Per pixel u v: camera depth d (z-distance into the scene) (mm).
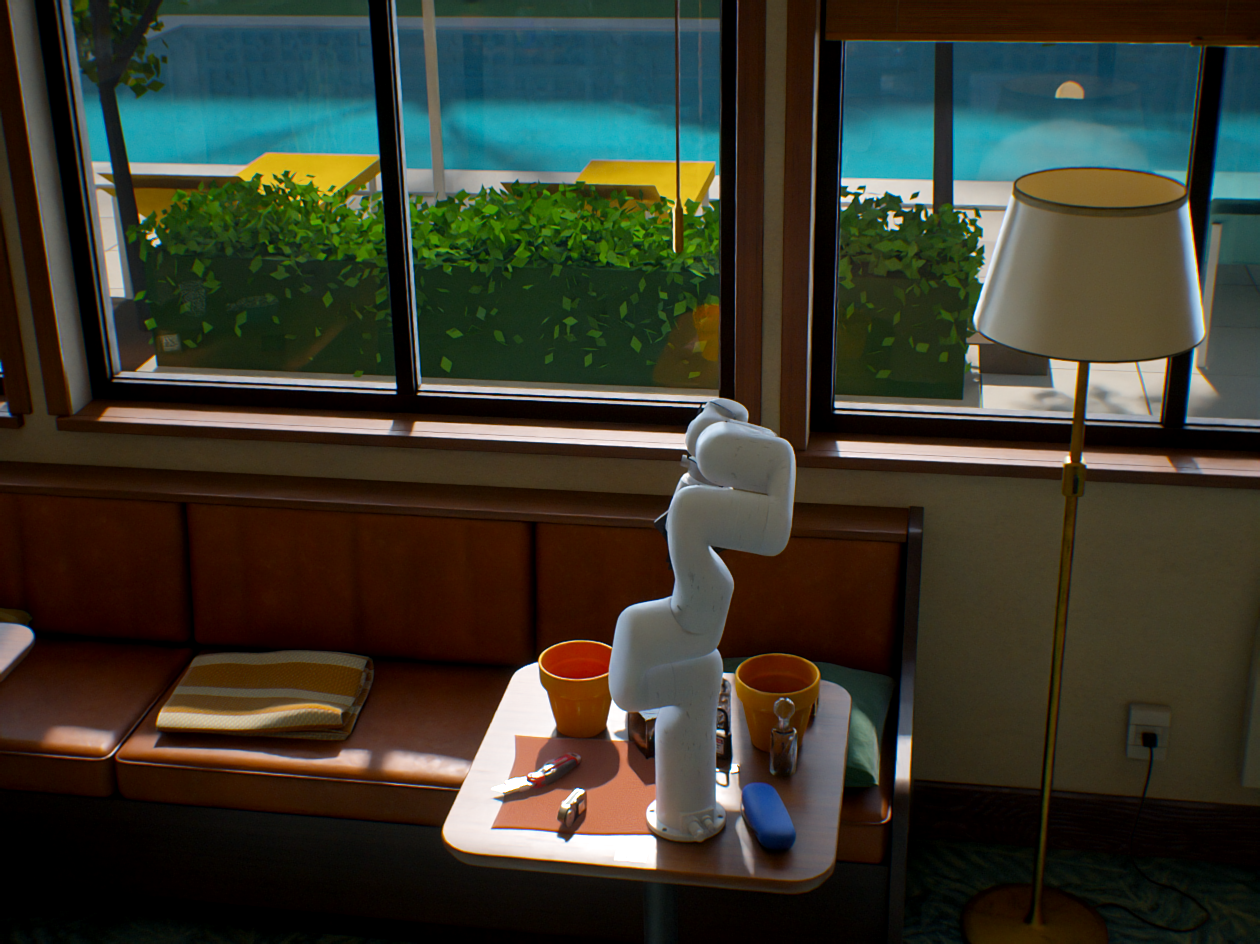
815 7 3359
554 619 3801
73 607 4003
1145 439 3696
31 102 3754
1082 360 3009
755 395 3688
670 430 3845
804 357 3637
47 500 3943
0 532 3978
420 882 3609
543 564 3778
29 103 3746
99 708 3760
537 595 3818
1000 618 3806
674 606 2582
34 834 3738
